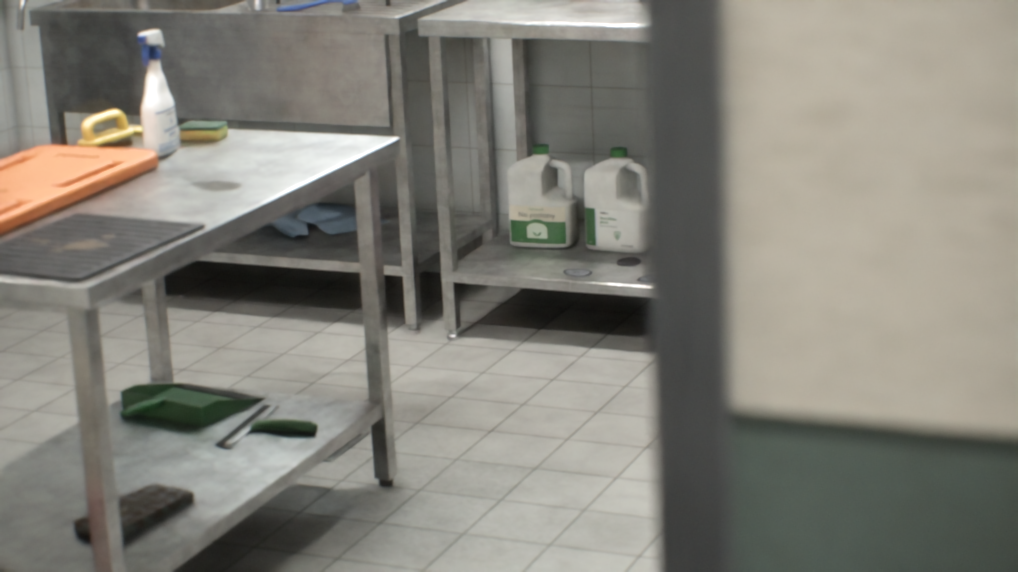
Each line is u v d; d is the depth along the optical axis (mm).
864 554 1474
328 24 5666
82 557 3925
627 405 5213
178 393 4810
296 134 4655
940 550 1450
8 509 4175
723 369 1465
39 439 5165
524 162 5888
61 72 6066
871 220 1405
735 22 1404
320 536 4497
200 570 4350
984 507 1429
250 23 5762
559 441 4990
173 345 5863
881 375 1432
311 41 5708
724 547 1503
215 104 5887
